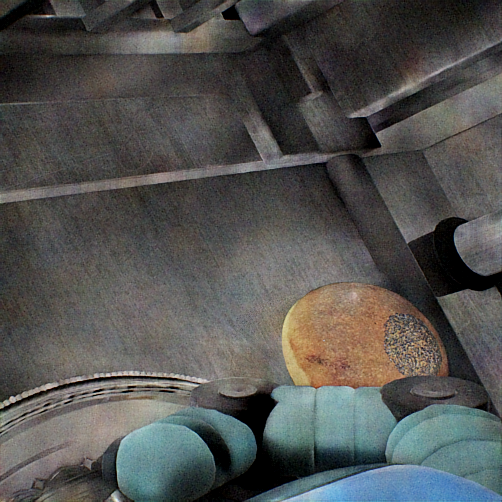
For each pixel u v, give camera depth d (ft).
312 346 1.905
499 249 2.176
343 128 2.438
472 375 2.179
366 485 0.460
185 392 1.605
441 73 2.339
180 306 1.835
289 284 2.034
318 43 2.462
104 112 1.980
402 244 2.215
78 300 1.703
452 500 0.464
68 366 1.640
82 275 1.729
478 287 2.234
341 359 1.888
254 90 2.211
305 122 2.277
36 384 1.592
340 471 0.476
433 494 0.463
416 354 1.937
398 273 2.189
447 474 0.477
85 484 1.476
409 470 0.472
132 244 1.824
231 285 1.934
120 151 1.964
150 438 0.617
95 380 1.518
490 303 2.433
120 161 1.954
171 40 2.012
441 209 2.467
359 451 0.641
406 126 2.568
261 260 2.012
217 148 2.137
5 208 1.688
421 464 0.592
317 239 2.142
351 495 0.454
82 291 1.716
